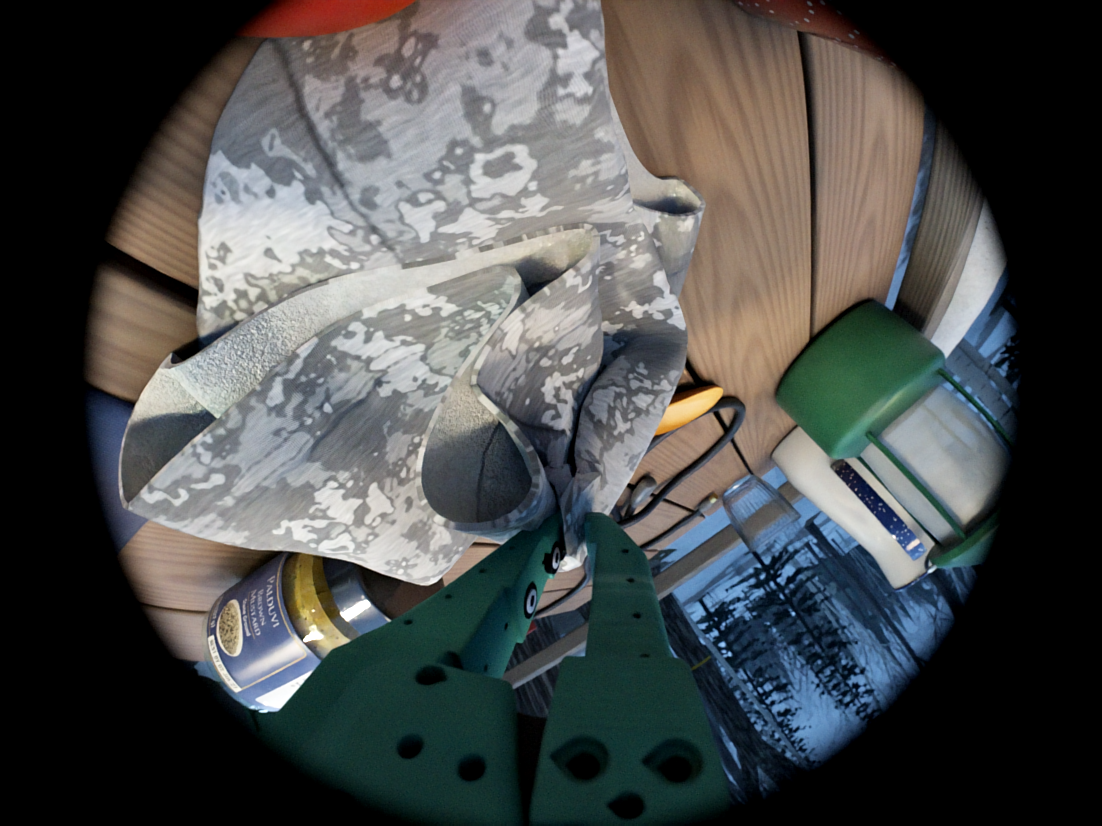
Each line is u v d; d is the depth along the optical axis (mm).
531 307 104
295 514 113
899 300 337
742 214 170
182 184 77
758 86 127
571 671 52
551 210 93
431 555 146
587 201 92
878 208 221
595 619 74
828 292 268
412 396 132
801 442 489
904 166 203
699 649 6159
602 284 137
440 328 121
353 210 80
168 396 106
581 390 139
